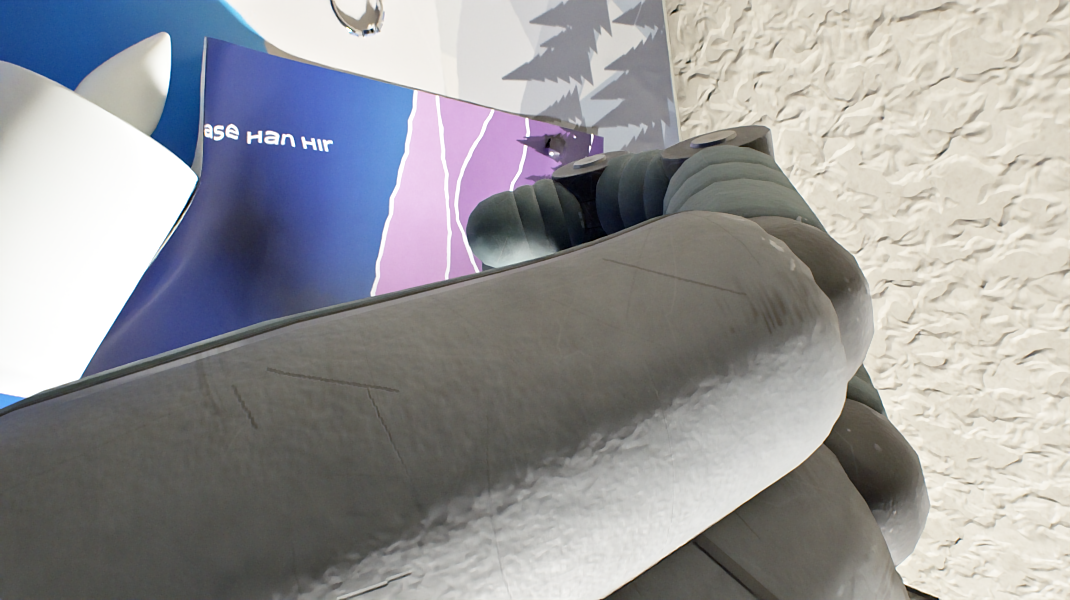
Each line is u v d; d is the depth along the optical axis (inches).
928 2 9.92
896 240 11.89
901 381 13.08
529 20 9.91
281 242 7.44
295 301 7.66
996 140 10.09
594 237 3.45
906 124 10.90
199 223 6.70
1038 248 10.34
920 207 11.33
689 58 13.24
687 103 13.75
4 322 4.34
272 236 7.35
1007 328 11.20
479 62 9.29
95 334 5.06
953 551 14.00
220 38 6.68
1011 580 13.31
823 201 12.56
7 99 4.42
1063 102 9.30
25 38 5.53
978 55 9.77
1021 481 12.23
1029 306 10.80
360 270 8.26
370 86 8.01
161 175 5.06
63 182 4.50
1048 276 10.41
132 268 5.16
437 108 8.82
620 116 11.96
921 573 14.88
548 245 3.48
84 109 4.57
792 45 11.66
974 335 11.65
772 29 11.79
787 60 11.84
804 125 12.16
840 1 10.78
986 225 10.72
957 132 10.42
